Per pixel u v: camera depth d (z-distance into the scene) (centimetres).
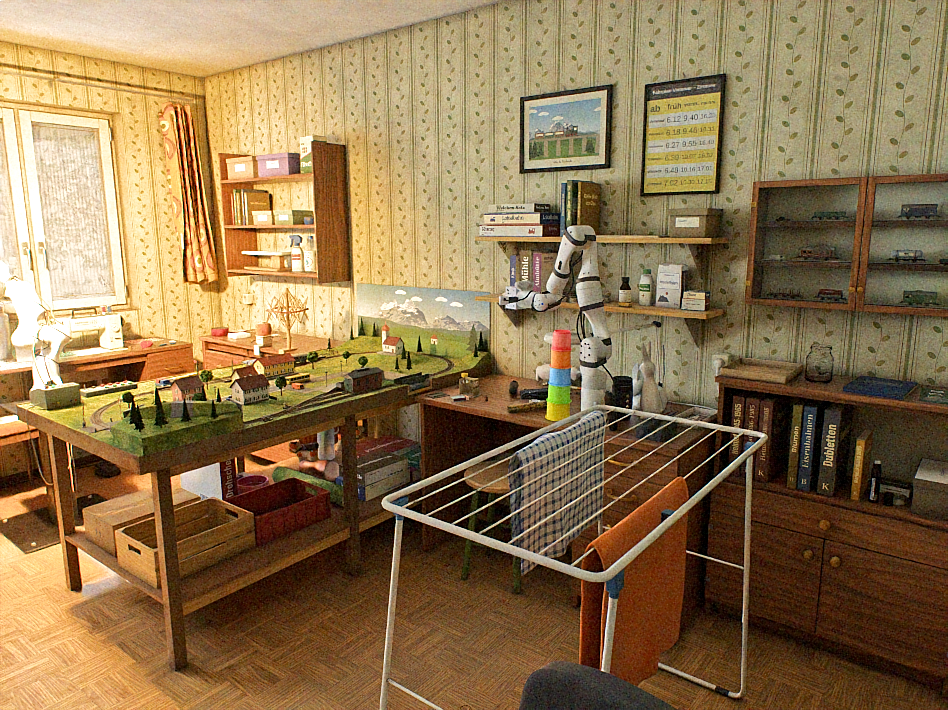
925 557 210.1
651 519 138.6
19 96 379.9
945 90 214.1
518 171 316.8
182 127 441.8
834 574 227.4
